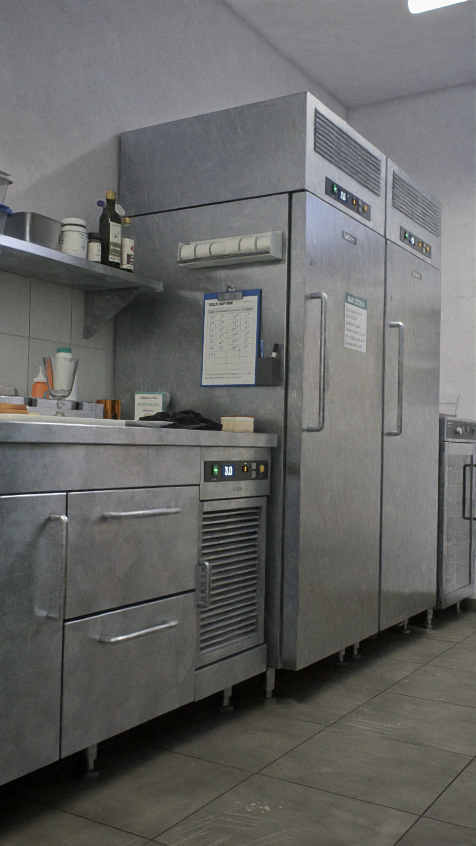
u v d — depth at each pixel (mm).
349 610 3059
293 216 2765
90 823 1889
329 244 2894
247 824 1901
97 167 3065
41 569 1848
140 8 3275
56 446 1889
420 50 4203
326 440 2883
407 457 3569
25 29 2757
